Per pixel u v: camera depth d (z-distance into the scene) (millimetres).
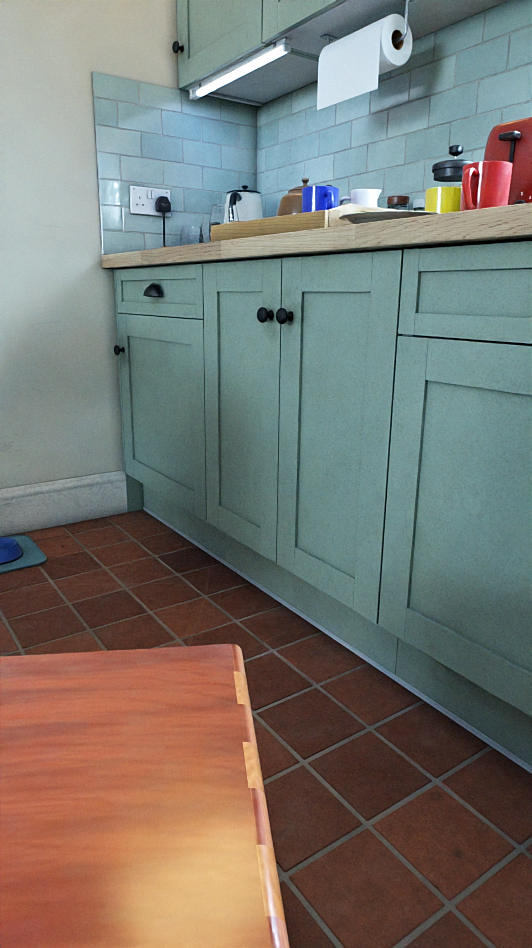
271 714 1210
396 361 1103
